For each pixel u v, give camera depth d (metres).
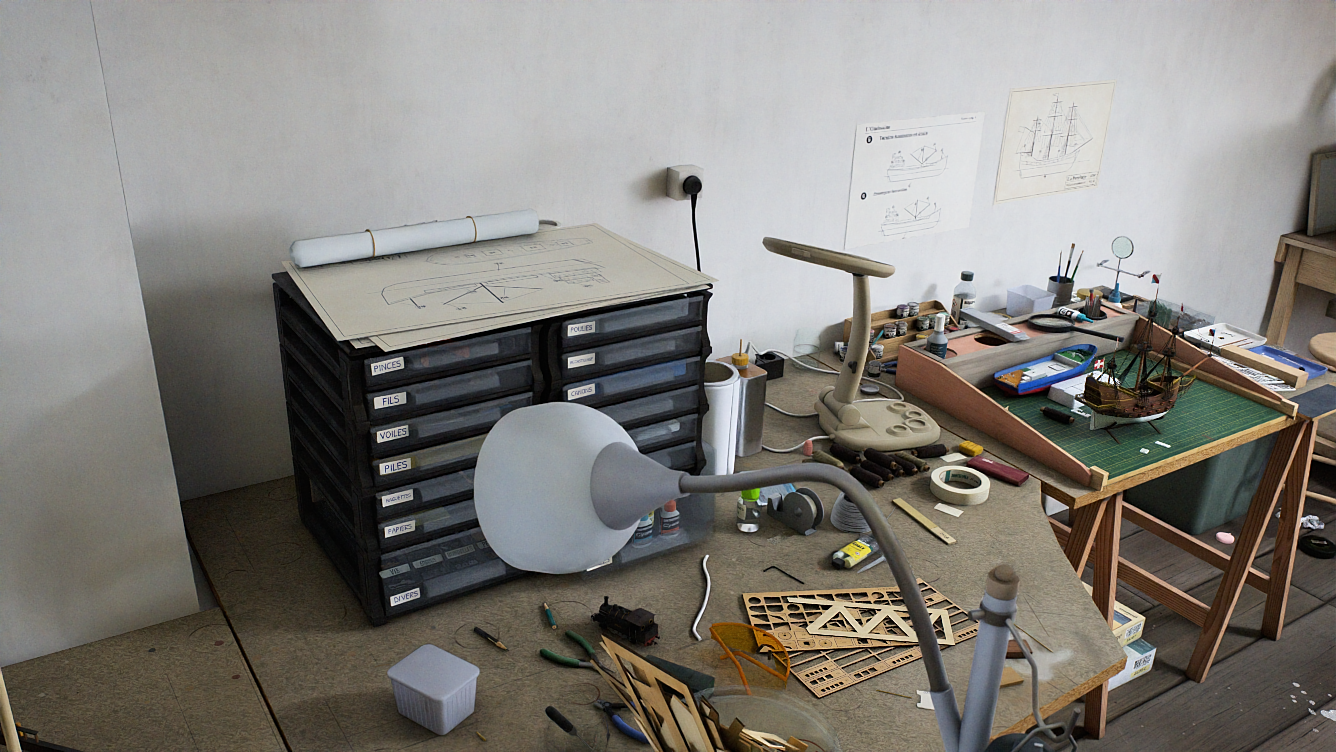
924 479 2.181
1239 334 2.949
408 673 1.611
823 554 1.929
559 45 2.129
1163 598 2.943
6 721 1.015
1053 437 2.336
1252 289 3.807
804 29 2.420
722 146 2.414
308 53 1.889
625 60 2.215
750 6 2.326
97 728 1.484
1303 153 3.679
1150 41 3.054
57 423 1.587
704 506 2.064
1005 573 0.750
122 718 1.504
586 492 0.897
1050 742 2.650
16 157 1.490
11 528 1.584
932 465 2.235
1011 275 3.087
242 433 2.064
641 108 2.274
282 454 2.122
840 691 1.603
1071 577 1.884
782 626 1.734
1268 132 3.523
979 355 2.500
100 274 1.576
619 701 1.570
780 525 2.011
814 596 1.807
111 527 1.656
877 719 1.551
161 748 1.455
